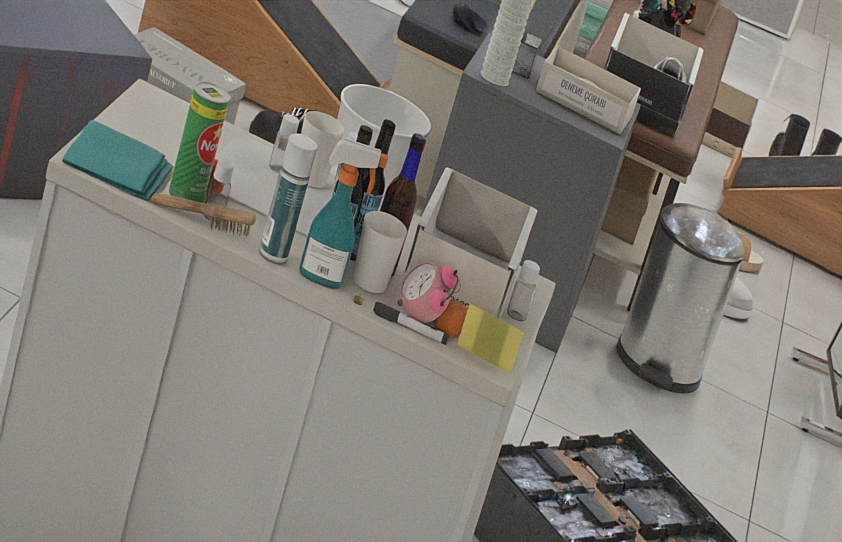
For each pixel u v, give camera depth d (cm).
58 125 536.1
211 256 374.6
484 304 381.0
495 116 561.6
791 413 598.2
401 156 578.6
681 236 569.1
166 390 384.9
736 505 542.7
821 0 958.5
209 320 378.9
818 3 952.8
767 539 534.0
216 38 636.1
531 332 389.1
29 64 523.8
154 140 398.4
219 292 376.9
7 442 395.8
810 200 688.2
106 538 396.6
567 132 558.2
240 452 384.9
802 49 886.7
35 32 530.3
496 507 480.3
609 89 577.2
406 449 376.9
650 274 578.1
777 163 713.9
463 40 604.0
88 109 539.0
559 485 487.4
